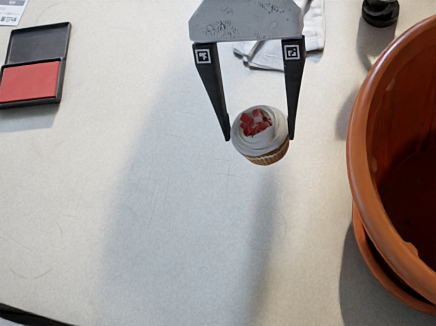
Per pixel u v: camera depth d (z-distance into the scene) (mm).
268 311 622
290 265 640
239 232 656
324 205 666
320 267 639
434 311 582
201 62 508
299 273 637
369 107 419
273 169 684
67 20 774
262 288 631
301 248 647
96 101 724
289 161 687
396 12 745
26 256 648
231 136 558
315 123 705
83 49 755
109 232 658
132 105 720
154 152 695
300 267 639
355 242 649
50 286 634
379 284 630
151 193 675
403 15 763
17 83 722
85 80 736
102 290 632
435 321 613
